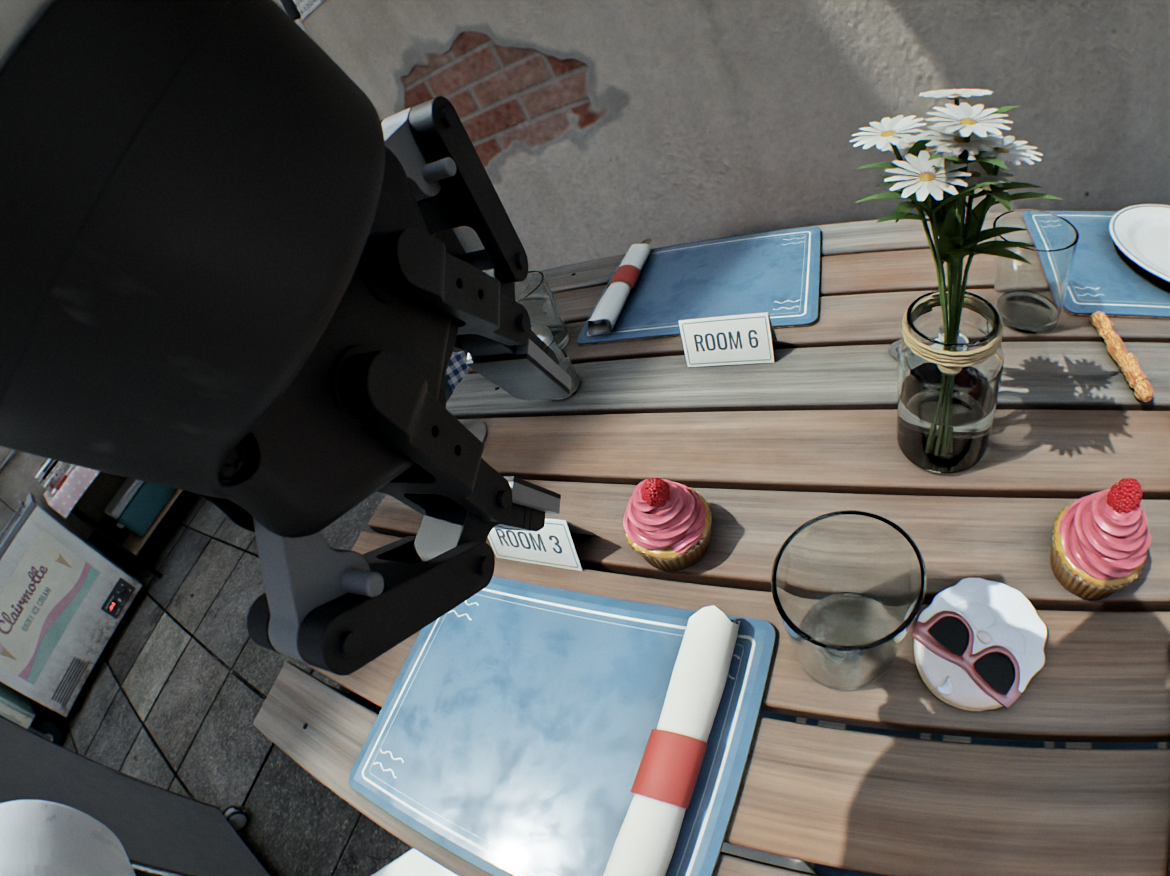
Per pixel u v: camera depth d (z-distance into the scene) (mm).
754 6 785
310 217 51
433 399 105
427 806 320
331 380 86
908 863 193
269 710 446
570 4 897
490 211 134
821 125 929
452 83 1132
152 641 2010
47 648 1795
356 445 93
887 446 371
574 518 460
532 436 561
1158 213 343
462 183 123
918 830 202
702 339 507
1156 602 202
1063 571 234
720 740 282
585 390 577
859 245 553
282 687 460
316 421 84
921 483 337
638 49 940
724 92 955
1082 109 626
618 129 1111
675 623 348
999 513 294
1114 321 328
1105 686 193
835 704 270
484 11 956
